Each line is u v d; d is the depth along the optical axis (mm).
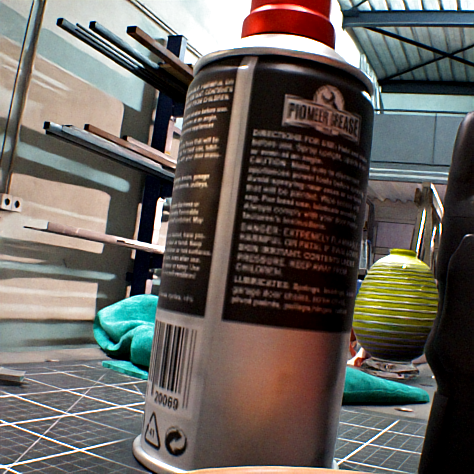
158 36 4317
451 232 307
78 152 3628
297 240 263
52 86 3350
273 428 256
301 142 266
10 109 3073
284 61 271
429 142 9249
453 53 9615
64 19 3061
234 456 254
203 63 294
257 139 266
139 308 685
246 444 254
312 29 295
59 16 3329
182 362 267
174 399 267
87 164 3720
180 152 297
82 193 3700
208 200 271
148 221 4236
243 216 264
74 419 340
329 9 308
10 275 3178
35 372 465
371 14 8741
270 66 270
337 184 272
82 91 3602
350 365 842
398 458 339
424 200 4064
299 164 265
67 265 3622
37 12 3160
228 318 260
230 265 263
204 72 290
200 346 263
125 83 4005
